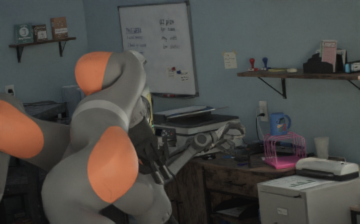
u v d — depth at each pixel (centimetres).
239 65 623.9
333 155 563.0
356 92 539.6
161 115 623.9
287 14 577.8
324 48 536.9
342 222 501.2
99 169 228.9
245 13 610.8
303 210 492.4
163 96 688.8
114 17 744.6
